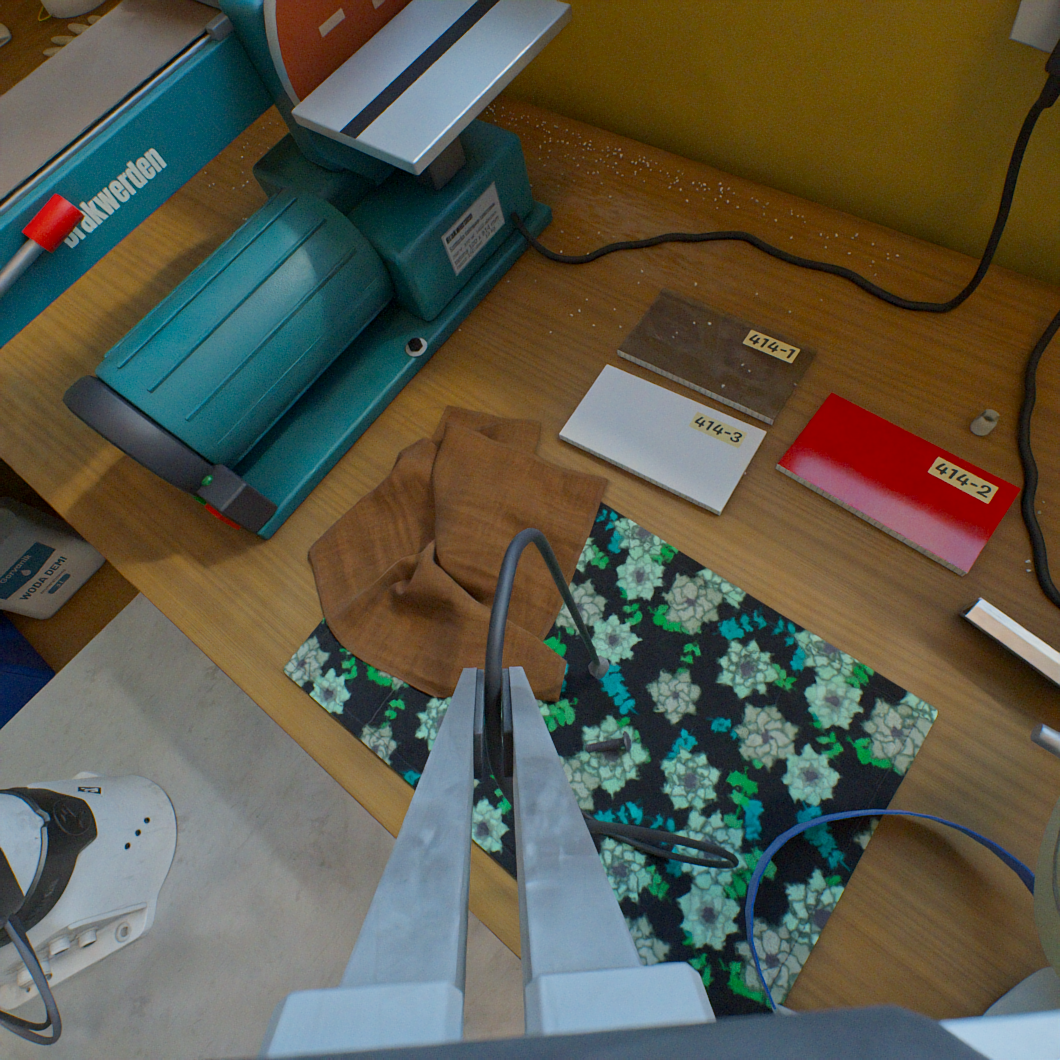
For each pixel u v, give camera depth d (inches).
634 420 20.68
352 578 20.25
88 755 27.30
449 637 18.29
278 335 19.28
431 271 21.67
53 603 52.60
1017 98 17.80
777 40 20.53
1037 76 17.13
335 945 22.86
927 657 16.72
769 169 24.48
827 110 21.32
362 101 17.14
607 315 22.96
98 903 22.23
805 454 19.23
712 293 22.58
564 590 10.14
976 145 19.38
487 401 22.32
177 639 28.82
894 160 21.27
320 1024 2.37
